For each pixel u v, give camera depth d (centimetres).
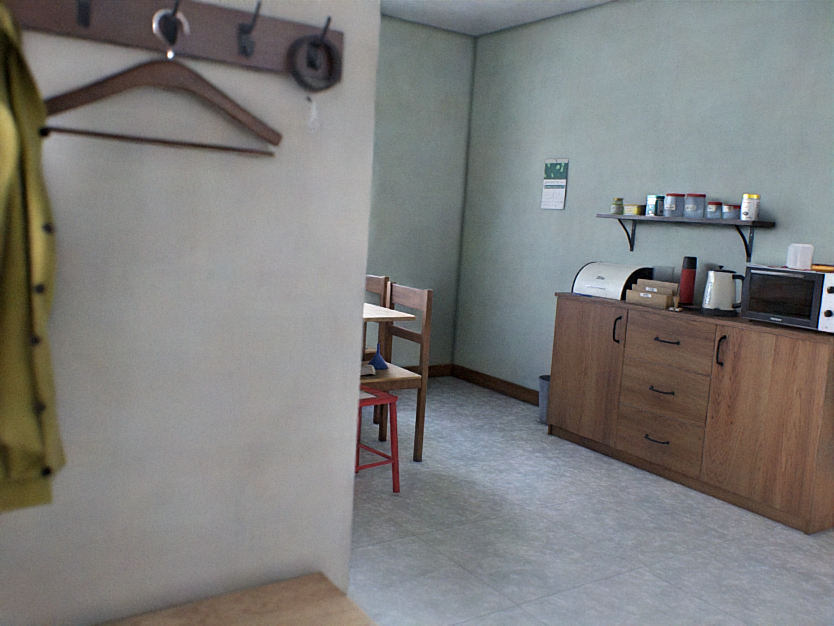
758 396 342.0
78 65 130.2
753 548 308.9
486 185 567.7
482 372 574.5
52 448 121.2
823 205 362.3
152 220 140.3
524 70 532.0
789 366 330.0
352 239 164.1
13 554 134.8
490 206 564.2
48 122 128.8
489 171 564.6
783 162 378.2
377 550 284.2
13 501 124.6
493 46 559.1
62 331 134.3
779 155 379.9
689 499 360.4
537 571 275.7
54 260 130.1
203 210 145.3
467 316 588.7
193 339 147.6
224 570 157.7
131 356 141.5
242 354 153.6
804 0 368.9
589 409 425.4
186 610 149.7
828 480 329.9
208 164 144.7
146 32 133.8
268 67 146.9
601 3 470.7
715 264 410.0
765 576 284.3
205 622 145.8
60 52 128.5
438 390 551.8
